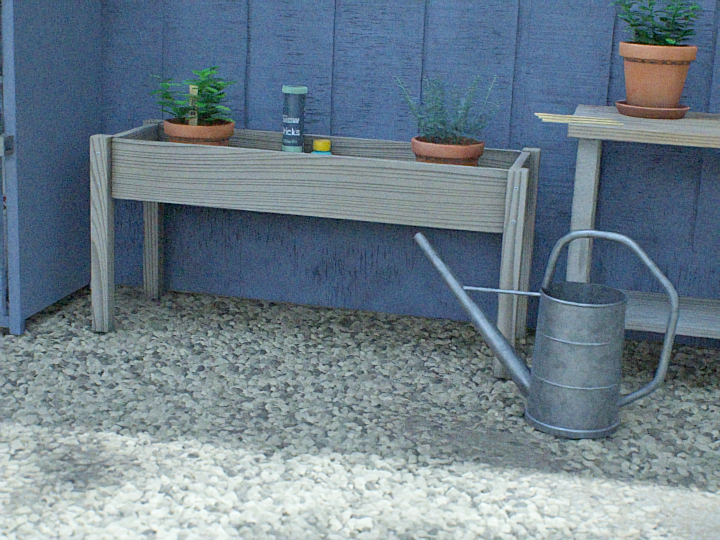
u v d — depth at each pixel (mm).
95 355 2487
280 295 2906
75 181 2754
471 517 1831
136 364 2433
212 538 1733
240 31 2775
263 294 2915
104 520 1761
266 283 2907
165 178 2521
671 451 2122
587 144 2273
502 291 2236
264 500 1852
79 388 2283
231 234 2898
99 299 2599
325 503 1847
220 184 2497
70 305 2809
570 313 2105
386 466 1994
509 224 2361
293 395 2311
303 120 2642
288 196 2470
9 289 2551
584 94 2635
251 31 2769
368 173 2421
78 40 2700
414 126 2735
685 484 1981
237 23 2773
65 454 1988
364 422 2188
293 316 2800
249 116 2817
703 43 2556
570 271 2335
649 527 1818
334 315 2830
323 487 1912
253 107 2810
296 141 2641
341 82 2750
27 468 1921
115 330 2655
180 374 2383
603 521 1830
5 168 2489
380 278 2840
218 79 2648
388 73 2721
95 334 2602
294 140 2639
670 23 2373
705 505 1899
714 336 2341
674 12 2555
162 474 1922
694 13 2348
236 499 1859
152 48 2832
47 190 2625
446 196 2396
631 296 2548
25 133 2505
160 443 2041
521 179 2336
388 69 2719
